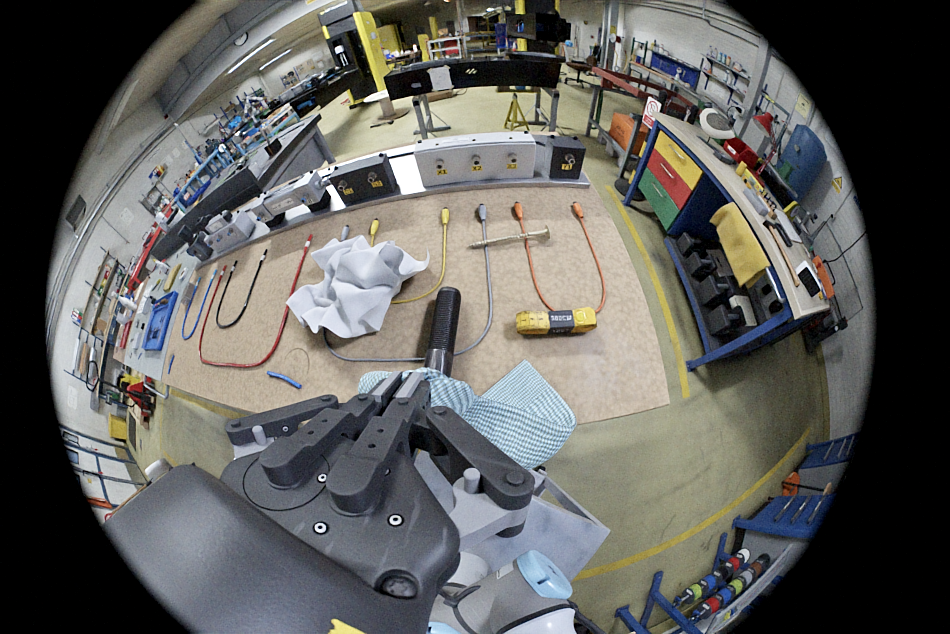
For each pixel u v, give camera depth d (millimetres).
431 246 361
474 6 5152
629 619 351
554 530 306
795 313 283
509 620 112
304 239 418
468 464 70
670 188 964
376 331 315
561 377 264
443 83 1417
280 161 699
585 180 377
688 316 1102
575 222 352
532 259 331
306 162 960
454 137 350
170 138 1880
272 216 416
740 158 550
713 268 900
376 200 413
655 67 1917
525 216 366
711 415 850
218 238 408
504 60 1203
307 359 311
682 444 838
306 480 55
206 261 474
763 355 862
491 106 2445
